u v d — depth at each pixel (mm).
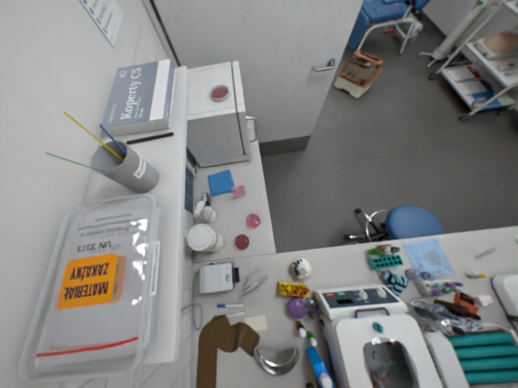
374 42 2773
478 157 1909
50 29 376
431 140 2042
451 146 1989
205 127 824
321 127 2271
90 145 435
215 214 1023
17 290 274
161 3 861
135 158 326
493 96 2006
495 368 623
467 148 1960
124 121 430
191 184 1090
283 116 1636
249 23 970
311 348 740
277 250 1767
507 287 726
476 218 1688
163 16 906
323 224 1815
